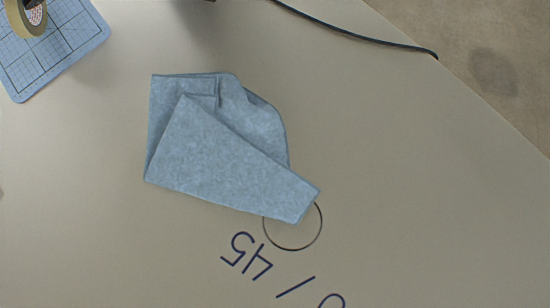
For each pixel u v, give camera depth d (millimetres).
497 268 531
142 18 613
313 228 544
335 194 554
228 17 613
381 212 549
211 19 613
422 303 521
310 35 607
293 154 566
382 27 612
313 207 550
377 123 577
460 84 593
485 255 535
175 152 554
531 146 572
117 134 571
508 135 575
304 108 581
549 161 567
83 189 552
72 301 517
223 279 528
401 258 535
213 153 557
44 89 586
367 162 564
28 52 597
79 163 561
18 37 603
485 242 540
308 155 566
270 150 565
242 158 560
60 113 577
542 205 551
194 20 612
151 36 606
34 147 565
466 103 586
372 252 537
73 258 531
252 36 606
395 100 585
